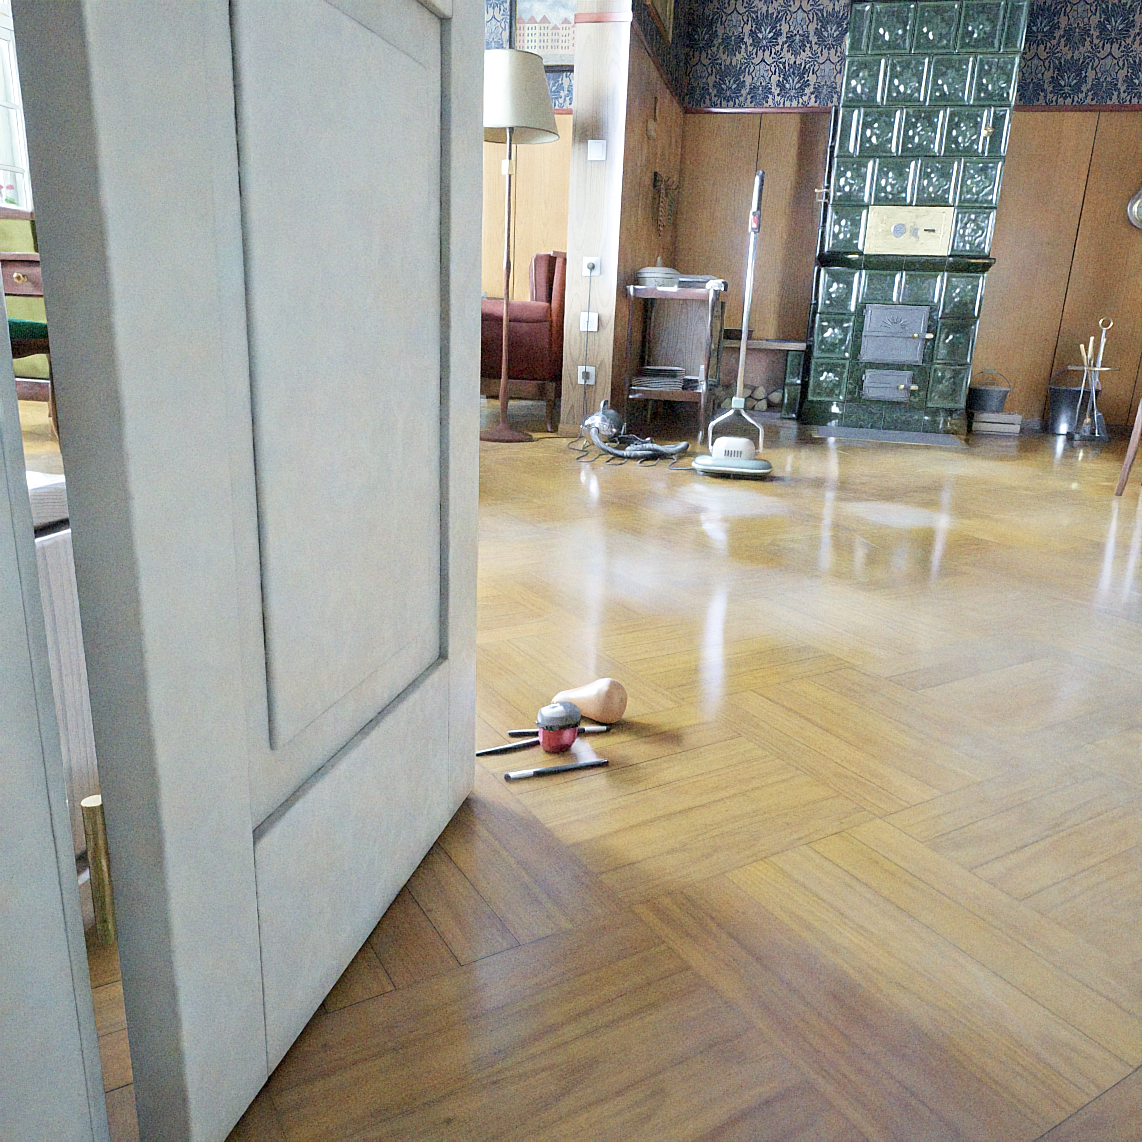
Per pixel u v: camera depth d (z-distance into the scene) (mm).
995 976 892
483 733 1353
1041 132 5373
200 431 557
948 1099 748
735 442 3543
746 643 1772
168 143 503
